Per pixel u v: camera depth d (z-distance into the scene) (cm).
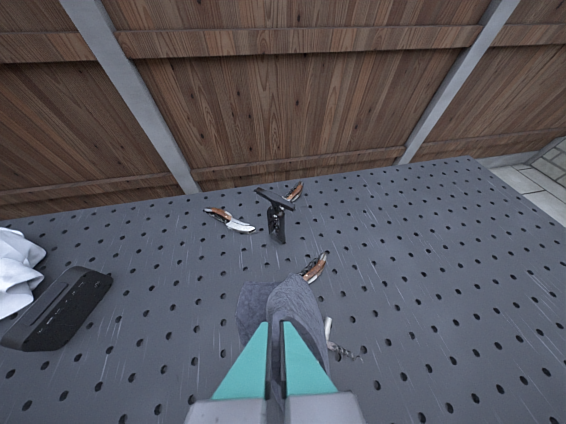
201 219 50.3
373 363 32.3
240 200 54.7
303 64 87.5
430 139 143.5
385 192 57.6
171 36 69.0
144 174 117.6
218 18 70.3
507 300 38.9
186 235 47.2
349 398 5.9
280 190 57.5
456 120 133.4
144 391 29.7
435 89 111.1
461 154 165.6
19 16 61.0
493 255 45.3
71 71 73.8
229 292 39.0
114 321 35.5
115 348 33.0
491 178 62.4
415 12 80.5
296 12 73.1
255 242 46.3
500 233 49.1
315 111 107.1
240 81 87.9
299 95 98.2
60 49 66.1
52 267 41.7
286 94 96.6
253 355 7.6
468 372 31.8
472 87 115.0
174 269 41.8
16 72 71.1
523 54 104.7
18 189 108.2
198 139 106.4
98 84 78.6
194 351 32.9
